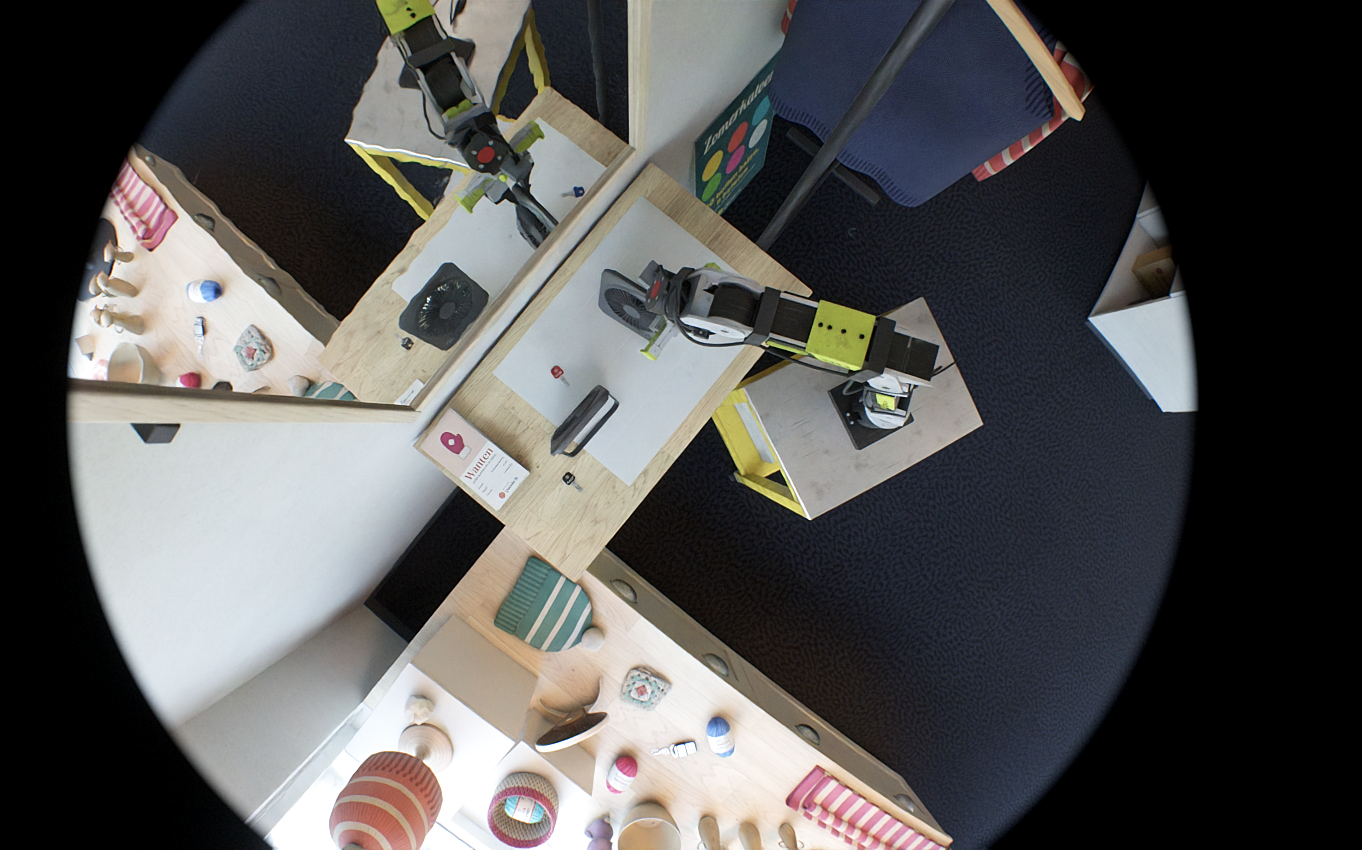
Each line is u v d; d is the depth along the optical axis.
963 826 1.757
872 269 1.817
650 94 0.818
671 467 1.798
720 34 0.864
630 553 1.790
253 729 1.003
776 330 0.624
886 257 1.818
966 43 0.639
